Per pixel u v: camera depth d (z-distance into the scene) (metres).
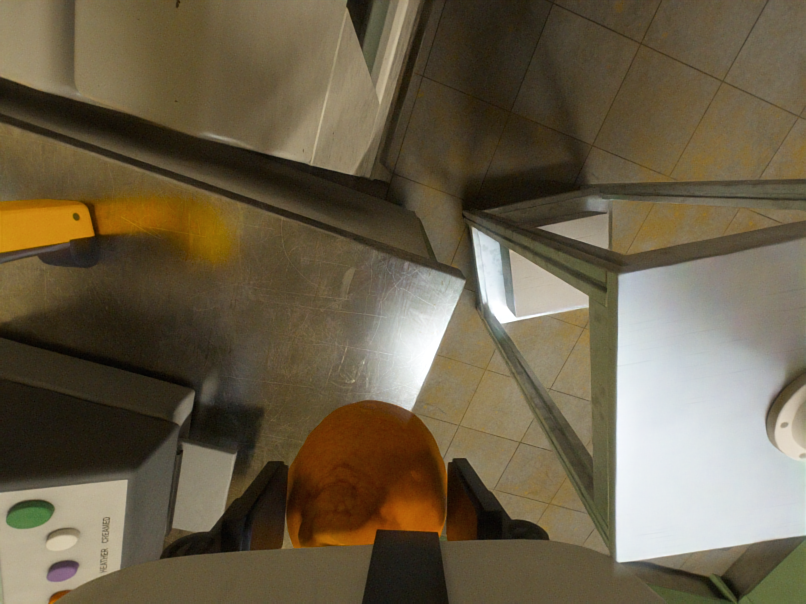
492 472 1.502
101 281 0.300
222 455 0.319
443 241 1.152
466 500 0.103
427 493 0.119
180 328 0.316
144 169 0.272
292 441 0.362
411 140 1.046
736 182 0.588
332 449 0.120
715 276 0.289
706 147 1.065
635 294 0.294
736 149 1.068
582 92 1.009
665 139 1.055
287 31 0.124
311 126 0.183
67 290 0.302
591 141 1.054
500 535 0.091
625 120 1.036
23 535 0.226
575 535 1.644
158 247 0.290
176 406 0.305
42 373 0.289
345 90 0.227
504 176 1.085
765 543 1.637
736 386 0.327
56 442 0.240
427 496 0.118
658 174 1.090
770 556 1.606
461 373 1.328
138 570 0.051
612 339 0.315
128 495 0.247
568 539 1.653
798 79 1.006
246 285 0.303
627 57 0.980
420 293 0.308
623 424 0.340
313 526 0.097
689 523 0.389
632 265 0.298
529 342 1.287
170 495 0.335
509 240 0.616
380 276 0.302
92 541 0.250
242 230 0.286
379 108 0.393
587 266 0.335
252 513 0.088
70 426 0.254
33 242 0.236
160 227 0.285
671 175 1.092
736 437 0.348
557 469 1.501
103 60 0.089
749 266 0.287
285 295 0.307
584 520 1.611
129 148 0.347
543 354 1.305
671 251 0.318
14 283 0.299
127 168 0.269
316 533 0.095
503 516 0.103
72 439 0.246
